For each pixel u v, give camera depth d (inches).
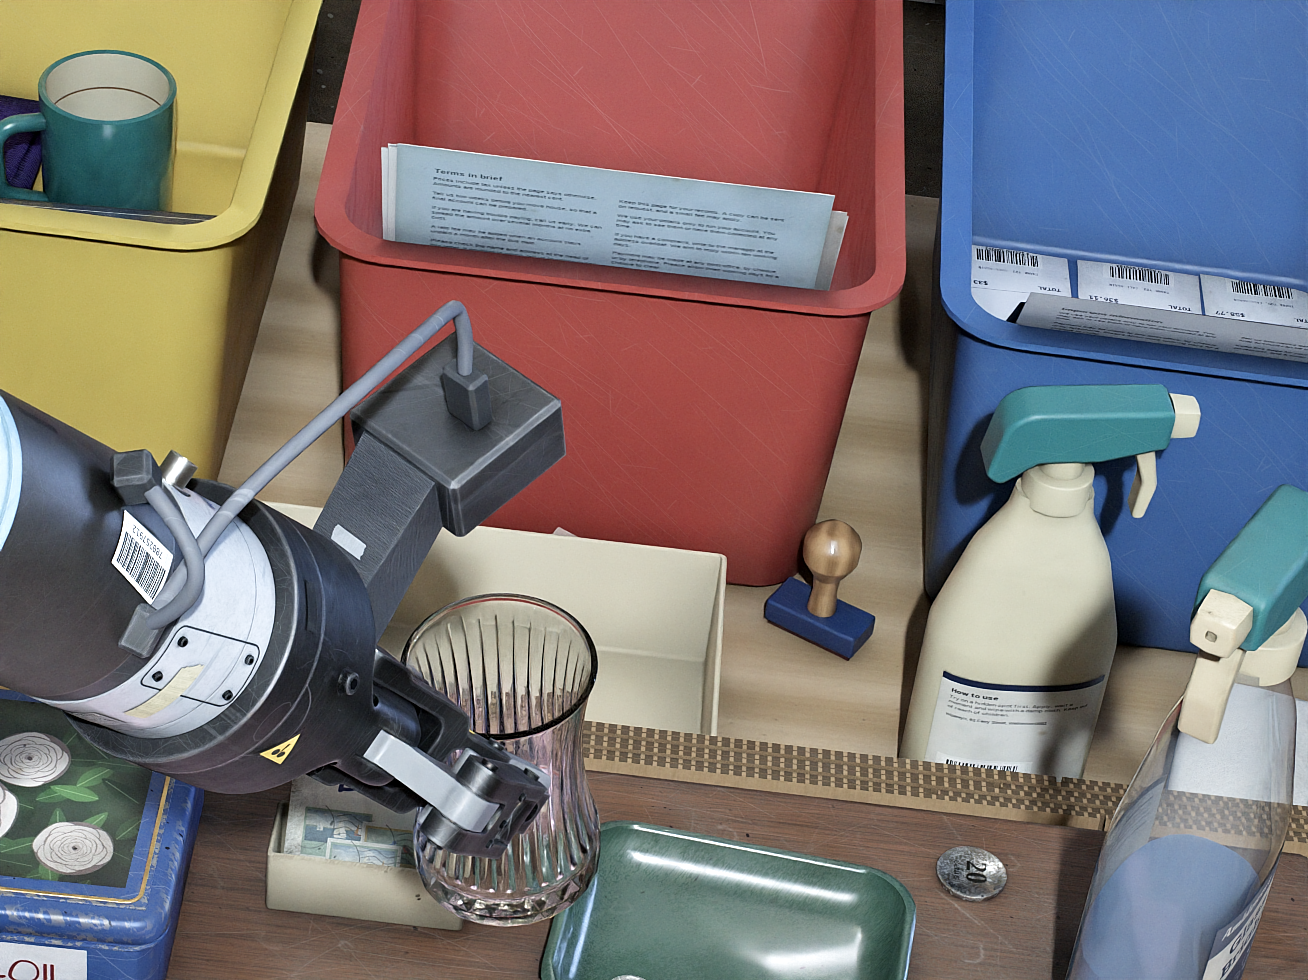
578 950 49.15
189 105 79.74
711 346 65.73
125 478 29.98
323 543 34.08
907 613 70.22
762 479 68.06
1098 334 64.74
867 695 68.10
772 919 50.21
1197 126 78.51
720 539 69.27
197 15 78.30
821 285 65.62
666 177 61.93
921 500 73.23
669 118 79.66
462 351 34.16
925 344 77.77
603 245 64.10
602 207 62.97
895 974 48.86
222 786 33.87
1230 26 76.92
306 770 34.00
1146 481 61.34
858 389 76.14
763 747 61.87
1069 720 64.13
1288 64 77.38
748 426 67.10
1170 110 78.31
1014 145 79.17
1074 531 61.71
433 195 63.13
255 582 32.44
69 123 74.59
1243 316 79.54
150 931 46.55
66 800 48.03
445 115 79.83
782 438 67.27
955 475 67.64
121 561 30.20
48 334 66.17
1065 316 63.94
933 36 130.52
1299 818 61.98
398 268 64.83
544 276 64.17
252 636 32.36
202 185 79.30
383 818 49.52
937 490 68.82
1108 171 79.40
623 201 62.73
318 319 76.06
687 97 79.30
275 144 66.69
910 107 126.30
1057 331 64.51
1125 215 80.07
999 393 65.63
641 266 64.63
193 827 49.68
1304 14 76.60
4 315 65.92
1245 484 66.66
